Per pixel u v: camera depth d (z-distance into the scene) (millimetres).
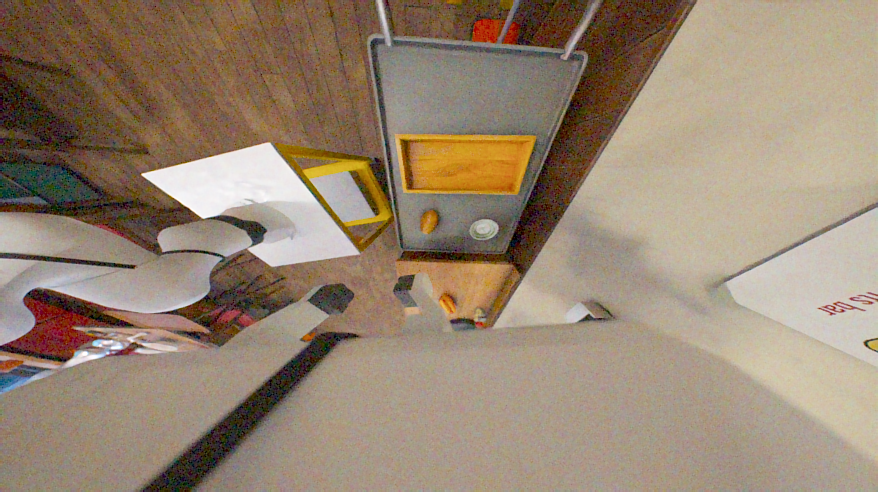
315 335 2986
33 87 827
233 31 710
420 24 698
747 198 165
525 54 309
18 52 750
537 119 378
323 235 600
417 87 343
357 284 1941
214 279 1879
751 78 167
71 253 242
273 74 796
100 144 992
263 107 877
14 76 801
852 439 118
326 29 707
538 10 606
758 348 154
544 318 461
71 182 1080
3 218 216
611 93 311
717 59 189
